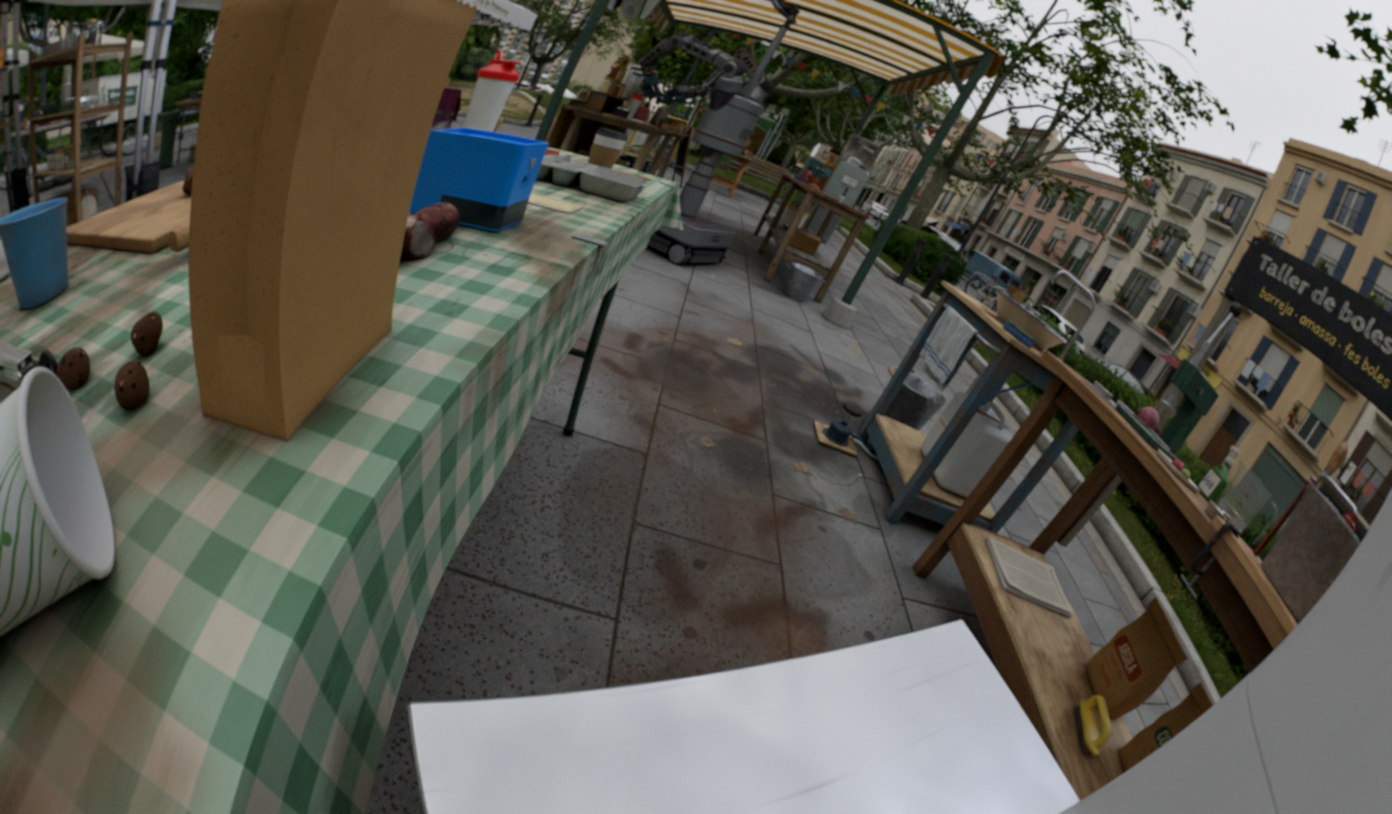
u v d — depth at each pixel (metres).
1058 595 1.427
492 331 0.288
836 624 1.325
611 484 1.339
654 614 1.099
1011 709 0.280
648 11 0.301
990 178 10.314
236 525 0.116
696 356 2.143
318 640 0.127
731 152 2.813
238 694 0.084
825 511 1.694
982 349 5.210
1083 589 2.217
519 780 0.145
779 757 0.199
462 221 0.404
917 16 2.118
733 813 0.172
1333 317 0.664
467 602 0.894
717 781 0.180
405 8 0.085
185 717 0.065
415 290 0.285
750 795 0.181
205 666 0.080
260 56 0.051
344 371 0.196
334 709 0.140
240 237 0.097
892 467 1.900
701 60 23.393
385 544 0.185
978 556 1.404
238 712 0.081
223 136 0.063
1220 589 0.690
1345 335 0.631
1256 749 0.059
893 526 1.814
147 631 0.067
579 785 0.155
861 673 0.254
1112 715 1.081
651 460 1.488
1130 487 0.962
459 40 0.139
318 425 0.170
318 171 0.103
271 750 0.089
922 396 2.235
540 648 0.908
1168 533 0.840
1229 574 0.628
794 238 3.798
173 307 0.141
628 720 0.183
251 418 0.141
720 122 2.637
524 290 0.349
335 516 0.148
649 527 1.289
